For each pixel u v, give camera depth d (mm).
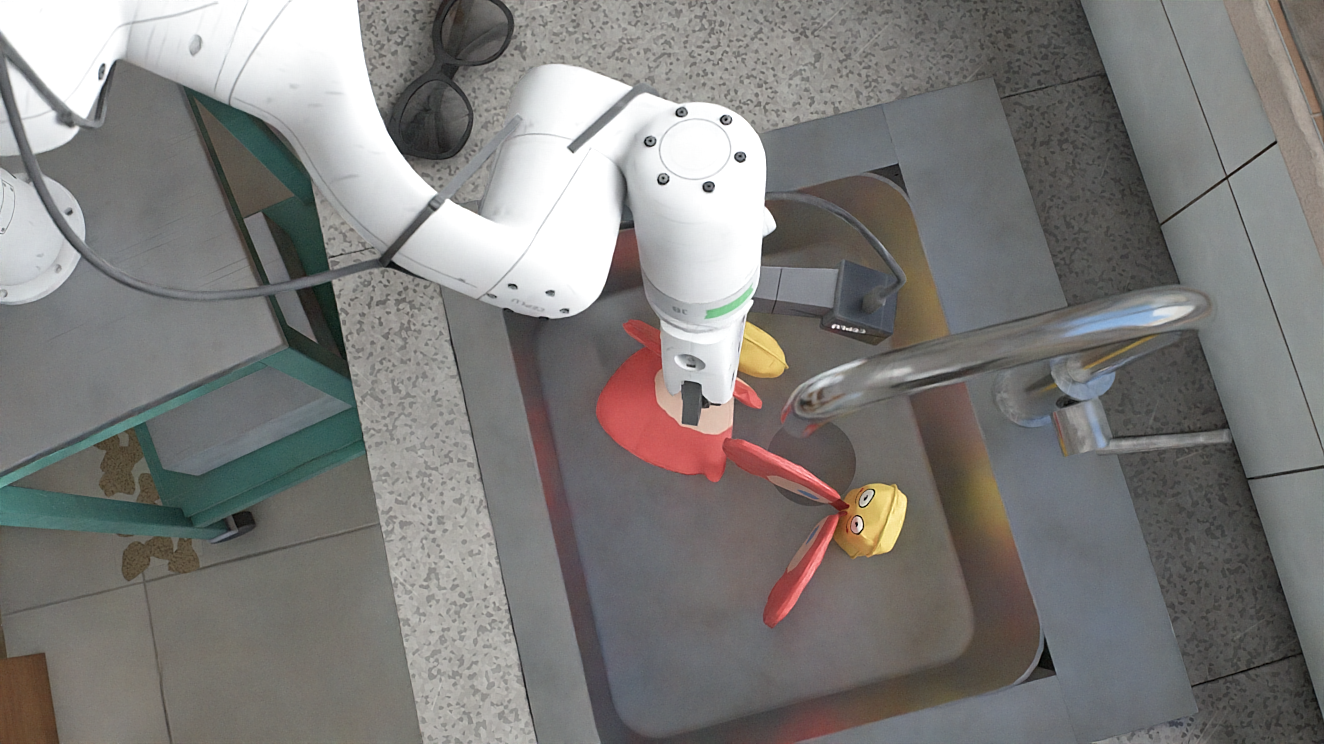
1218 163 691
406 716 1583
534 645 727
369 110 479
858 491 810
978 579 852
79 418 921
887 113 801
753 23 816
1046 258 780
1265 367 694
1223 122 675
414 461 753
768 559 897
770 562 896
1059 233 785
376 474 751
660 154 531
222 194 961
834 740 716
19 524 1073
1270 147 641
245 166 1744
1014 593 769
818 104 804
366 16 817
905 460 913
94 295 941
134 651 1599
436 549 741
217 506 1436
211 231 953
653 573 895
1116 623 731
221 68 473
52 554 1626
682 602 890
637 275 907
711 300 611
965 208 787
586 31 815
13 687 1510
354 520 1637
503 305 549
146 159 965
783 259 947
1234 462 754
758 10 819
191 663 1596
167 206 957
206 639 1603
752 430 918
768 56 811
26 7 410
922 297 812
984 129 798
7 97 407
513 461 751
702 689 877
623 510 904
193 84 486
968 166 793
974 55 812
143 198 958
